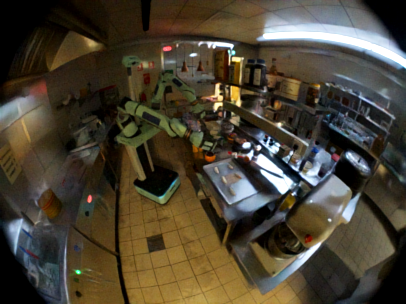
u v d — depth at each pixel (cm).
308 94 56.2
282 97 64.4
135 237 126.0
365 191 132.6
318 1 38.7
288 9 86.2
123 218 144.7
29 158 48.7
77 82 150.0
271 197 80.5
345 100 172.4
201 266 105.8
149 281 85.5
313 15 72.7
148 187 161.4
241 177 96.8
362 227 94.8
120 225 135.4
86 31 38.6
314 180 86.1
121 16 100.3
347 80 160.7
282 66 326.9
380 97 91.7
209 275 97.5
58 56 57.8
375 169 115.3
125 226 135.7
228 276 95.9
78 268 35.1
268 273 59.4
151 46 268.2
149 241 125.2
